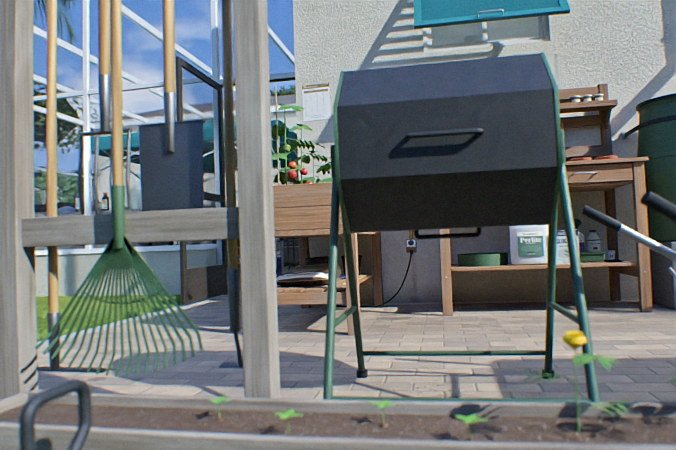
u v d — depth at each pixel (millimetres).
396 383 1776
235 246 1369
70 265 5486
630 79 3640
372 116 1367
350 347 2408
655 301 3345
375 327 2930
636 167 3059
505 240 3768
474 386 1699
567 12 3371
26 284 1440
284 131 3057
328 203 2755
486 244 3792
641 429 986
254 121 1292
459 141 1323
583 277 3659
